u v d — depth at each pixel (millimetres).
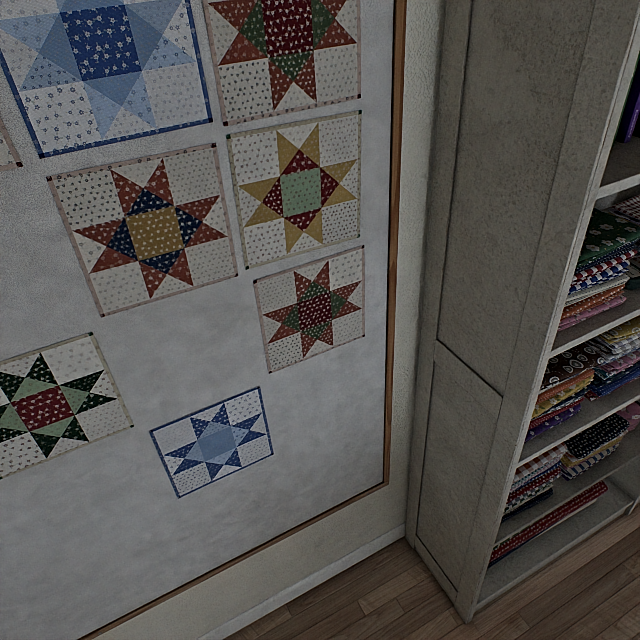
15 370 812
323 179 892
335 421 1289
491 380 1083
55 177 692
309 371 1143
